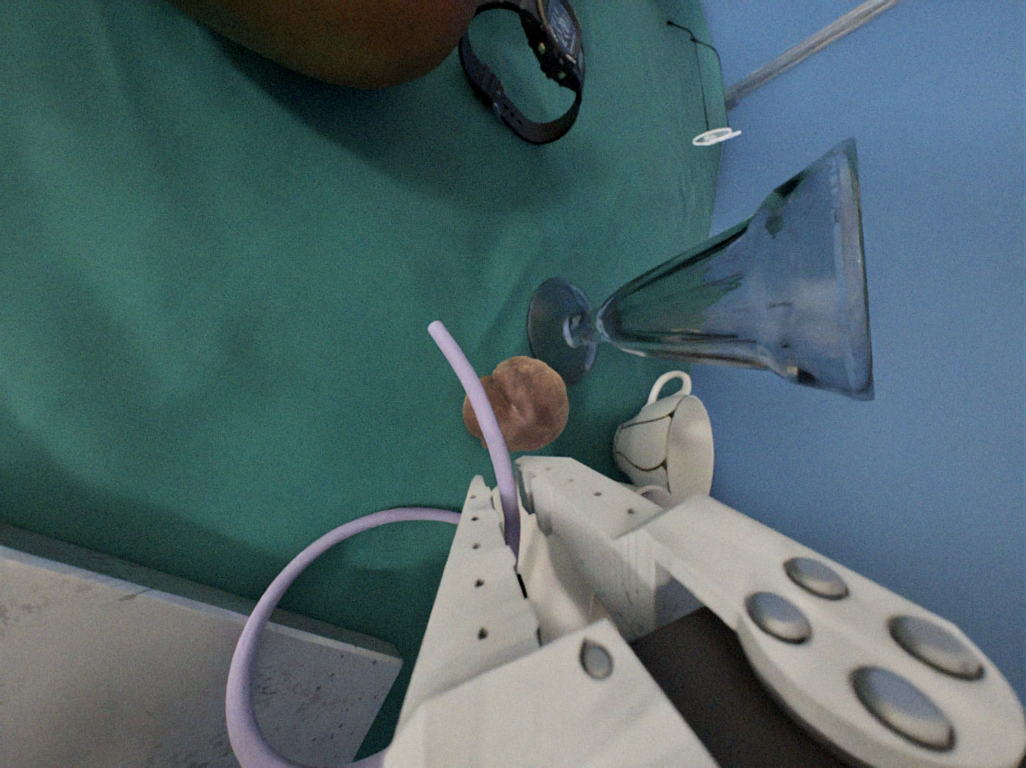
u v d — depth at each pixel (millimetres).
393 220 154
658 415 231
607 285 279
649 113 355
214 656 95
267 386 119
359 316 141
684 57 441
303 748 108
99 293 94
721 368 372
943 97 341
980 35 344
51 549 81
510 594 58
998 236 264
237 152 116
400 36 101
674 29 421
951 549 211
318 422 129
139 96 101
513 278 205
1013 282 246
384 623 142
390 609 144
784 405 312
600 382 264
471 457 177
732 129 549
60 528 87
